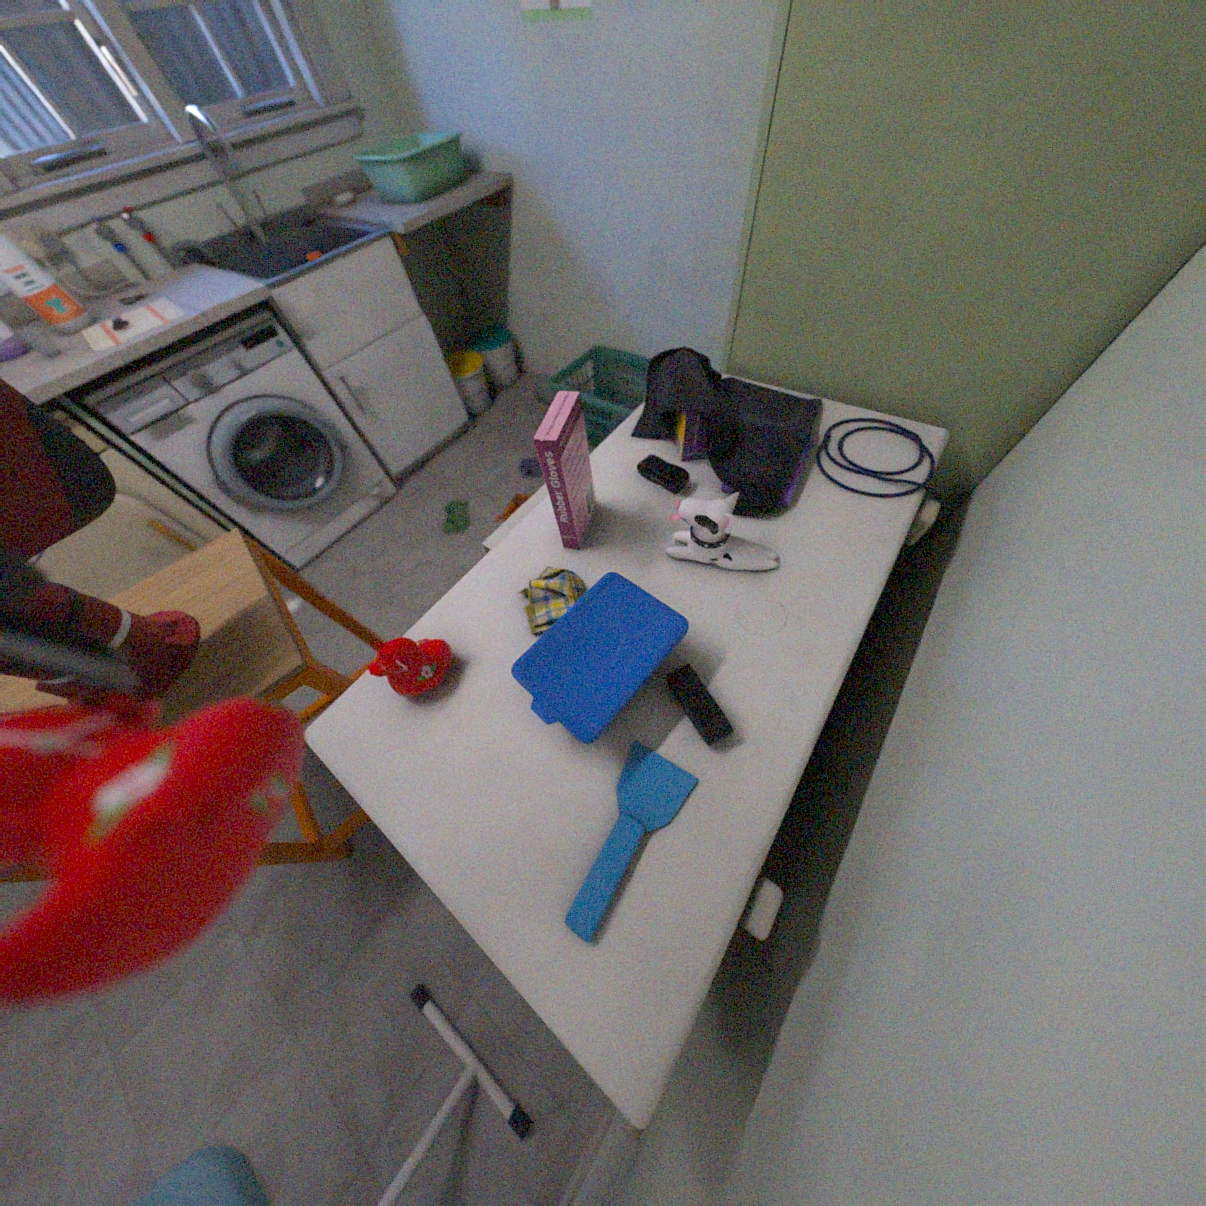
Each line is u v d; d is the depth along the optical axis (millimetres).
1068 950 205
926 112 493
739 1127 387
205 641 709
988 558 542
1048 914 223
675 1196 428
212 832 110
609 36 1241
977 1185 188
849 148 550
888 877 376
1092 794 236
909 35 462
